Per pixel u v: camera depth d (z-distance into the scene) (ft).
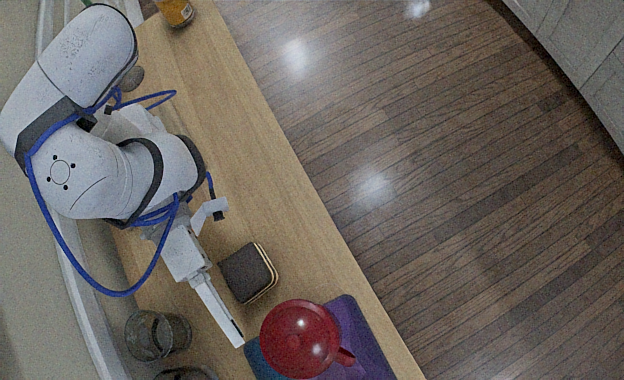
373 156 4.867
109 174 0.957
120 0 4.667
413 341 4.401
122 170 1.054
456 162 4.848
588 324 4.410
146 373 1.825
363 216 4.708
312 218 2.120
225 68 2.331
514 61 5.176
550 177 4.808
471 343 4.389
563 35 4.373
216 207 1.714
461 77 5.109
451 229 4.671
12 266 1.160
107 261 2.019
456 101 5.029
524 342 4.381
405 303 4.493
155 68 2.350
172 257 1.495
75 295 1.513
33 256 1.343
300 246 2.088
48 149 0.812
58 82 0.820
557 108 5.020
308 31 5.288
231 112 2.260
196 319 2.003
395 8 5.372
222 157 2.198
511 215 4.704
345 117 4.982
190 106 2.276
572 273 4.547
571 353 4.339
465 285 4.532
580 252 4.601
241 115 2.255
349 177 4.811
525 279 4.539
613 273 4.539
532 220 4.690
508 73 5.130
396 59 5.169
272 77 5.124
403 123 4.960
